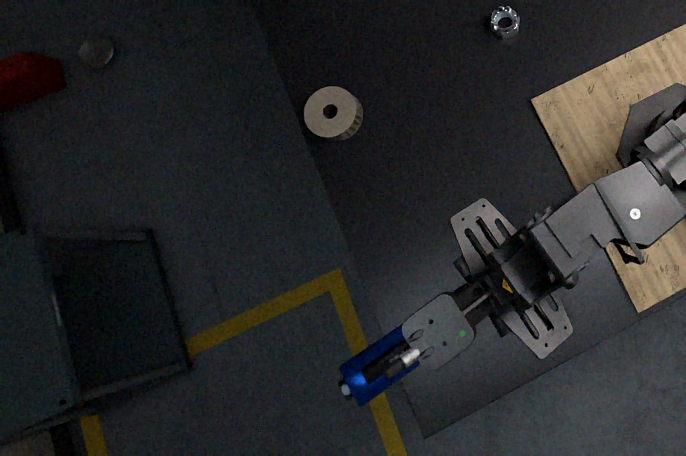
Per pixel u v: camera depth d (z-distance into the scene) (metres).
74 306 1.730
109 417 1.681
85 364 1.691
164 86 1.926
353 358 0.557
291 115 1.904
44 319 1.342
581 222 0.455
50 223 1.815
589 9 1.037
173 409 1.687
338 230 1.814
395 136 0.979
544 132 0.981
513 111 0.990
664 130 0.495
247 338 1.735
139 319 1.722
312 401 1.694
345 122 0.948
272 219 1.821
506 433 1.675
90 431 1.671
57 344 1.329
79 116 1.900
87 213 1.823
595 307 0.913
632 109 0.971
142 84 1.927
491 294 0.495
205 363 1.718
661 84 0.992
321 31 1.024
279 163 1.865
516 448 1.666
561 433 1.676
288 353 1.725
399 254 0.931
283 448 1.663
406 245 0.935
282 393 1.699
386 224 0.943
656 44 1.010
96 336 1.709
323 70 1.007
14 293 1.356
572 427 1.680
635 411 1.691
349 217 0.945
